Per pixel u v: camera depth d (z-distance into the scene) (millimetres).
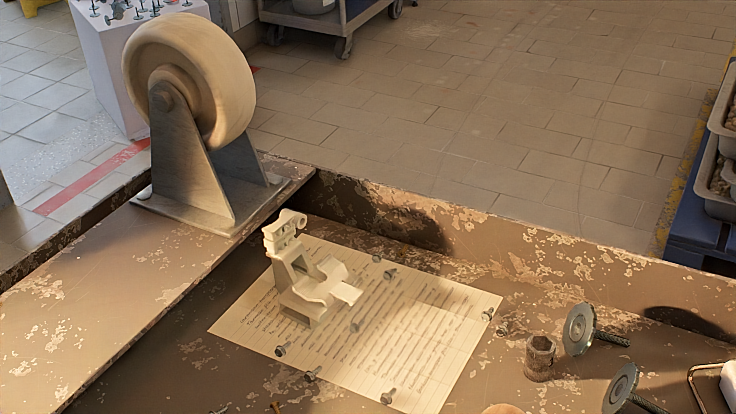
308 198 620
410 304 535
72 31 3632
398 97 2919
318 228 614
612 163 2465
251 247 597
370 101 2899
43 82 3174
